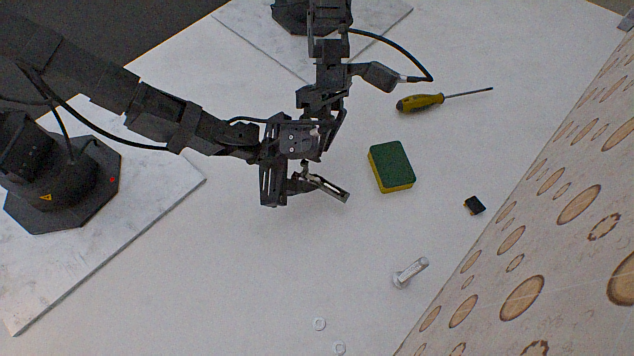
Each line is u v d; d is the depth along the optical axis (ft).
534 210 1.320
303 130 1.380
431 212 1.953
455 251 1.842
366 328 1.664
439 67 2.506
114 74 1.165
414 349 1.370
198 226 1.934
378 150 2.038
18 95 5.549
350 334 1.653
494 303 0.983
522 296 0.855
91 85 1.110
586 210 0.896
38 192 1.752
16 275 1.787
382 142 2.192
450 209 1.960
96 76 1.130
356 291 1.749
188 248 1.873
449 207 1.966
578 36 2.643
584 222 0.853
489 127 2.236
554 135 2.155
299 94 1.471
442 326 1.265
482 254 1.533
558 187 1.264
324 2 1.455
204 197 2.022
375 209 1.968
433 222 1.924
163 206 1.966
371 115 2.300
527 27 2.702
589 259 0.705
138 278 1.798
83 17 6.484
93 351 1.634
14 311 1.700
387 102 2.352
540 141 2.177
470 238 1.875
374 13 2.769
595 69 2.472
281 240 1.887
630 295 0.524
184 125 1.274
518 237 1.246
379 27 2.685
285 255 1.846
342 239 1.884
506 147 2.159
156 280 1.792
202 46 2.654
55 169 1.785
